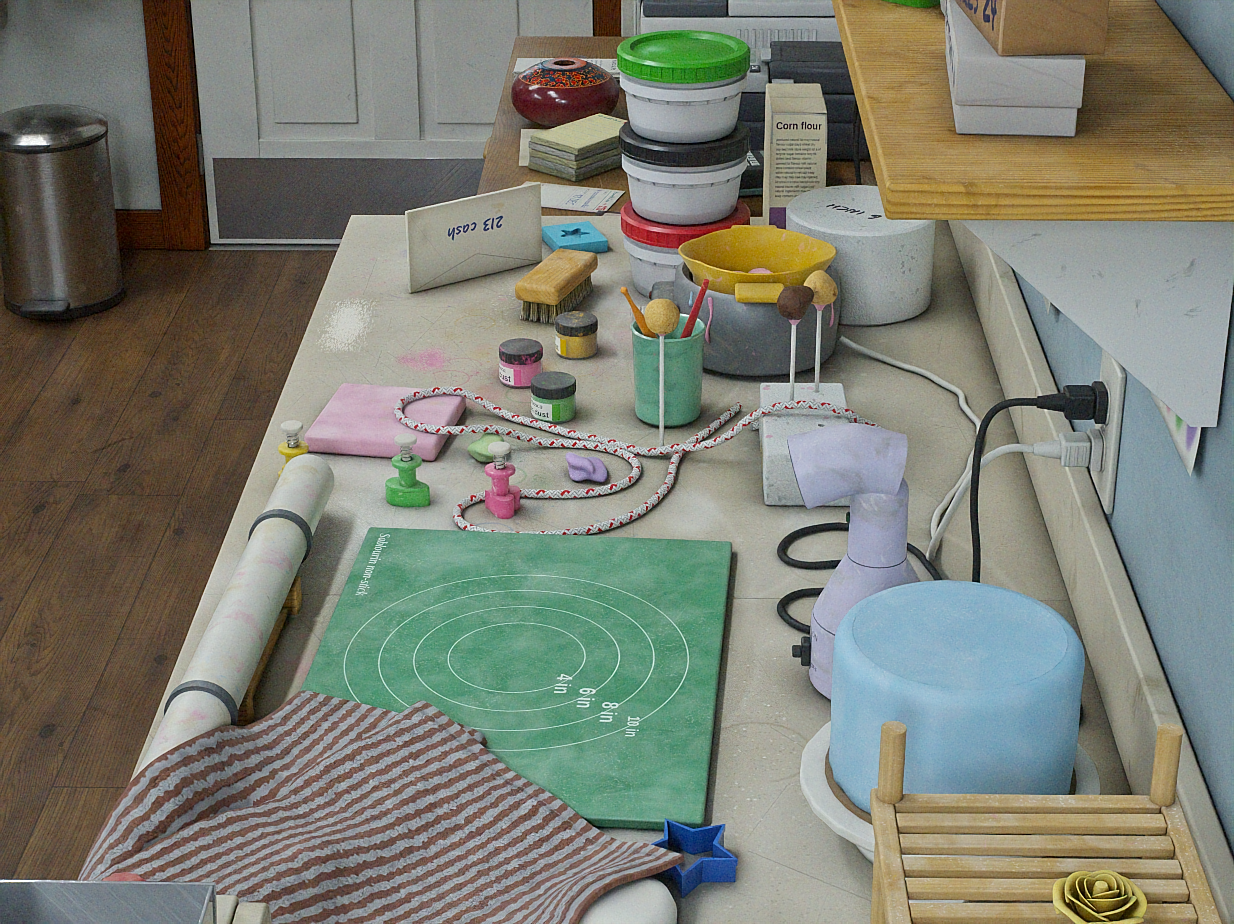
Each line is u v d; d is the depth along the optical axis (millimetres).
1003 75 1246
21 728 3240
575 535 1847
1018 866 1188
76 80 4879
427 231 2349
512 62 3612
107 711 3281
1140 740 1494
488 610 1734
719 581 1775
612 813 1487
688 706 1607
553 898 1388
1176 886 1171
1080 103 1248
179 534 3787
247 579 1677
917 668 1382
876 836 1217
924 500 1925
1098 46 1244
